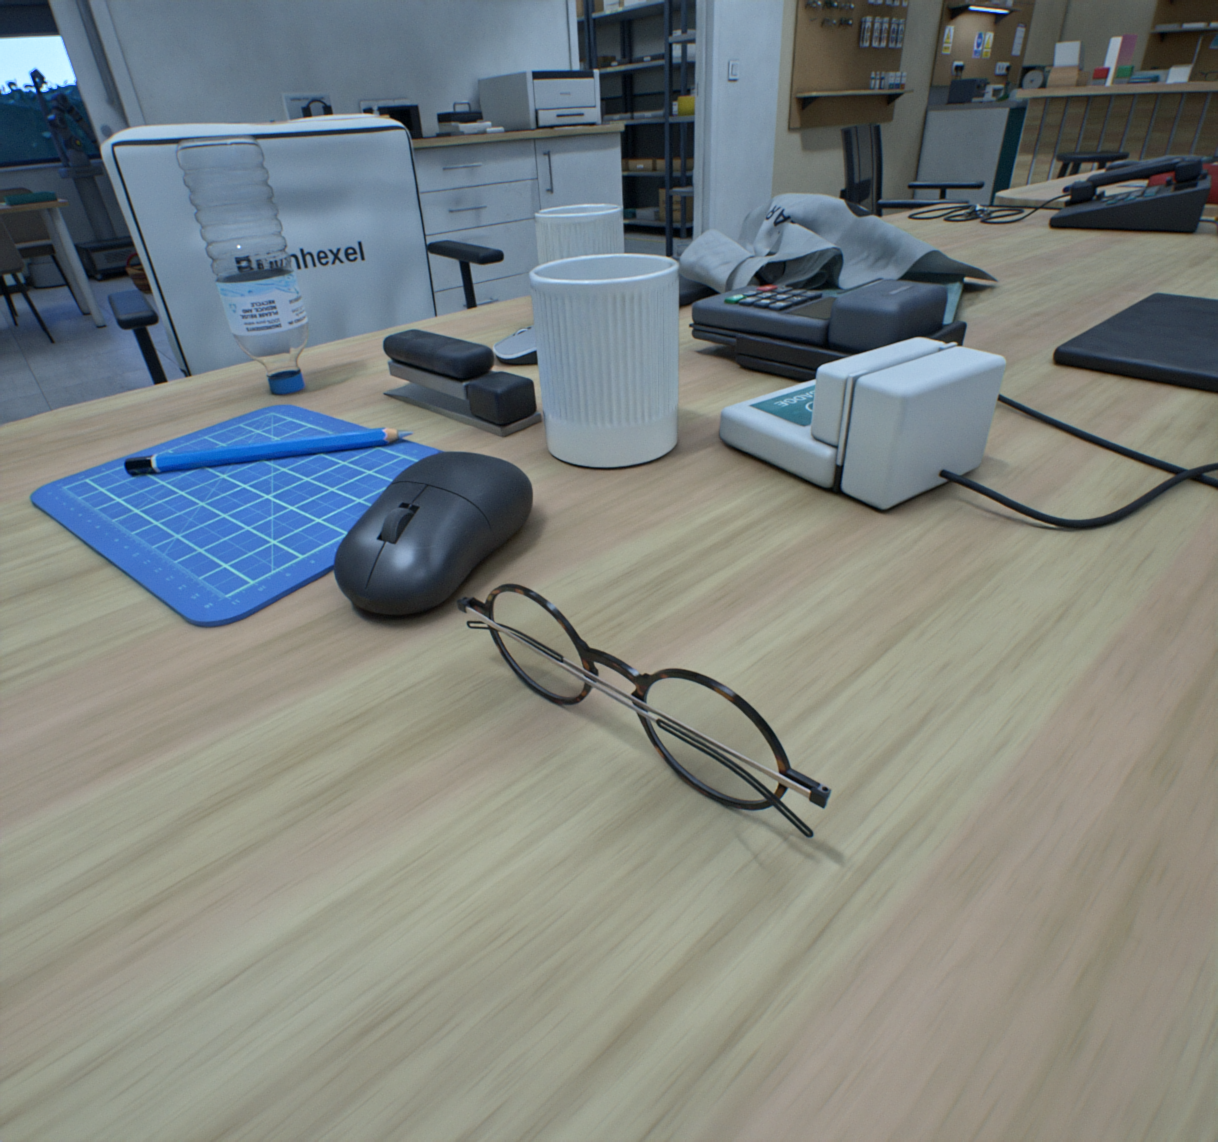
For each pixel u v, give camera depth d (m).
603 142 2.842
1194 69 5.328
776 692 0.235
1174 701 0.220
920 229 1.067
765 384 0.497
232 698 0.248
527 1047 0.148
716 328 0.541
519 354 0.562
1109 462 0.364
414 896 0.179
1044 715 0.219
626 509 0.350
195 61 2.241
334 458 0.421
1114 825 0.184
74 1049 0.151
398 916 0.175
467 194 2.553
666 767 0.211
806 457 0.352
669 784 0.205
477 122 2.689
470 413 0.465
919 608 0.269
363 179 1.194
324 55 2.472
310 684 0.252
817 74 4.121
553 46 3.015
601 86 6.565
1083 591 0.272
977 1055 0.141
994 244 0.927
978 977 0.154
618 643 0.262
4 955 0.171
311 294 1.201
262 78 2.378
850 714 0.224
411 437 0.450
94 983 0.164
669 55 3.969
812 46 4.006
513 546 0.326
